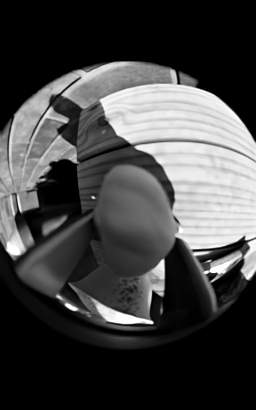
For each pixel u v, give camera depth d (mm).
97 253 127
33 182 477
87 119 77
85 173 97
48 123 77
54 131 114
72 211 259
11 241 229
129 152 72
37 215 156
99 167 88
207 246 61
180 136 51
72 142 201
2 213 277
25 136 60
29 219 129
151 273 97
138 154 70
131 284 52
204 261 65
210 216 57
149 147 65
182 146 54
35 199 146
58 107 51
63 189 1239
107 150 83
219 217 52
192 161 54
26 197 119
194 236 67
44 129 86
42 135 101
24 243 88
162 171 66
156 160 66
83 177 100
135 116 59
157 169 68
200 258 66
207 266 54
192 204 62
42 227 153
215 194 51
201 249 68
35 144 115
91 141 84
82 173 99
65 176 688
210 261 57
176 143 55
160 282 96
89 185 99
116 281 53
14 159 93
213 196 52
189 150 52
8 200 377
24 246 86
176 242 52
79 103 65
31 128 54
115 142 74
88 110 72
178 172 61
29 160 168
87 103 72
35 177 387
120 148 82
